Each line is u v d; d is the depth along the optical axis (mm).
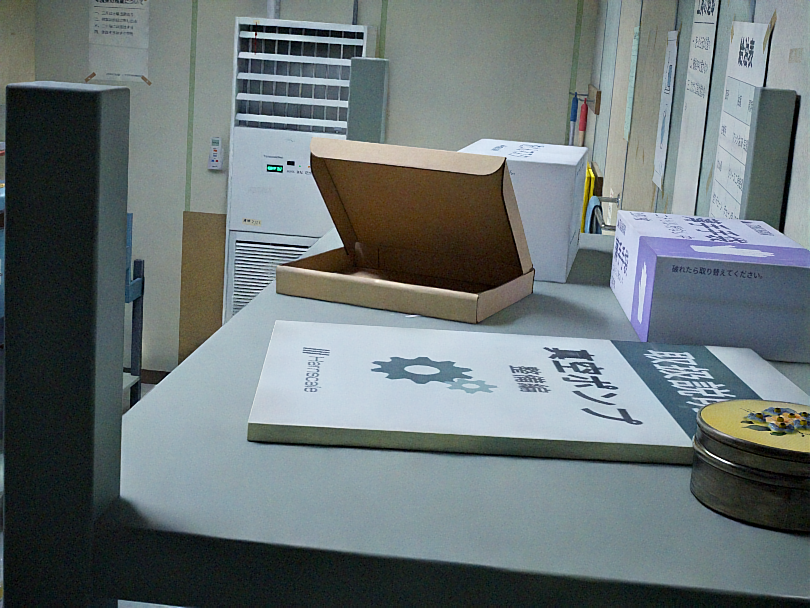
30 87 445
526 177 1015
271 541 473
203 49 6147
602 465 585
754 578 469
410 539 484
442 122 6100
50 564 479
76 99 443
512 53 6003
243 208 5897
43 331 461
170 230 6340
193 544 474
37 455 471
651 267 817
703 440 541
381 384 660
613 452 592
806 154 1188
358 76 1272
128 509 493
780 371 786
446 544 481
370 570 469
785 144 1243
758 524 520
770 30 1414
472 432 591
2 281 4190
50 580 481
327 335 757
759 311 806
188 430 593
